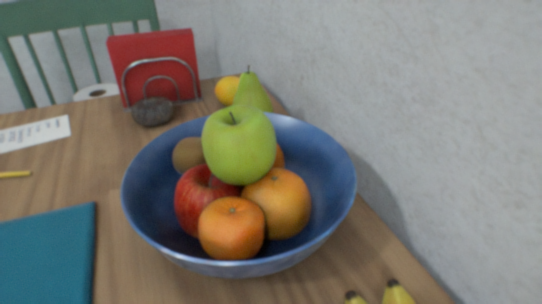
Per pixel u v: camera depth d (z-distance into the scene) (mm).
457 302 366
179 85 646
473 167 309
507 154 276
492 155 289
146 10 931
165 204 408
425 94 344
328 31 491
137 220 336
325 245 383
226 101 610
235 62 1011
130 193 362
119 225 413
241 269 286
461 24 289
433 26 316
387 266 358
